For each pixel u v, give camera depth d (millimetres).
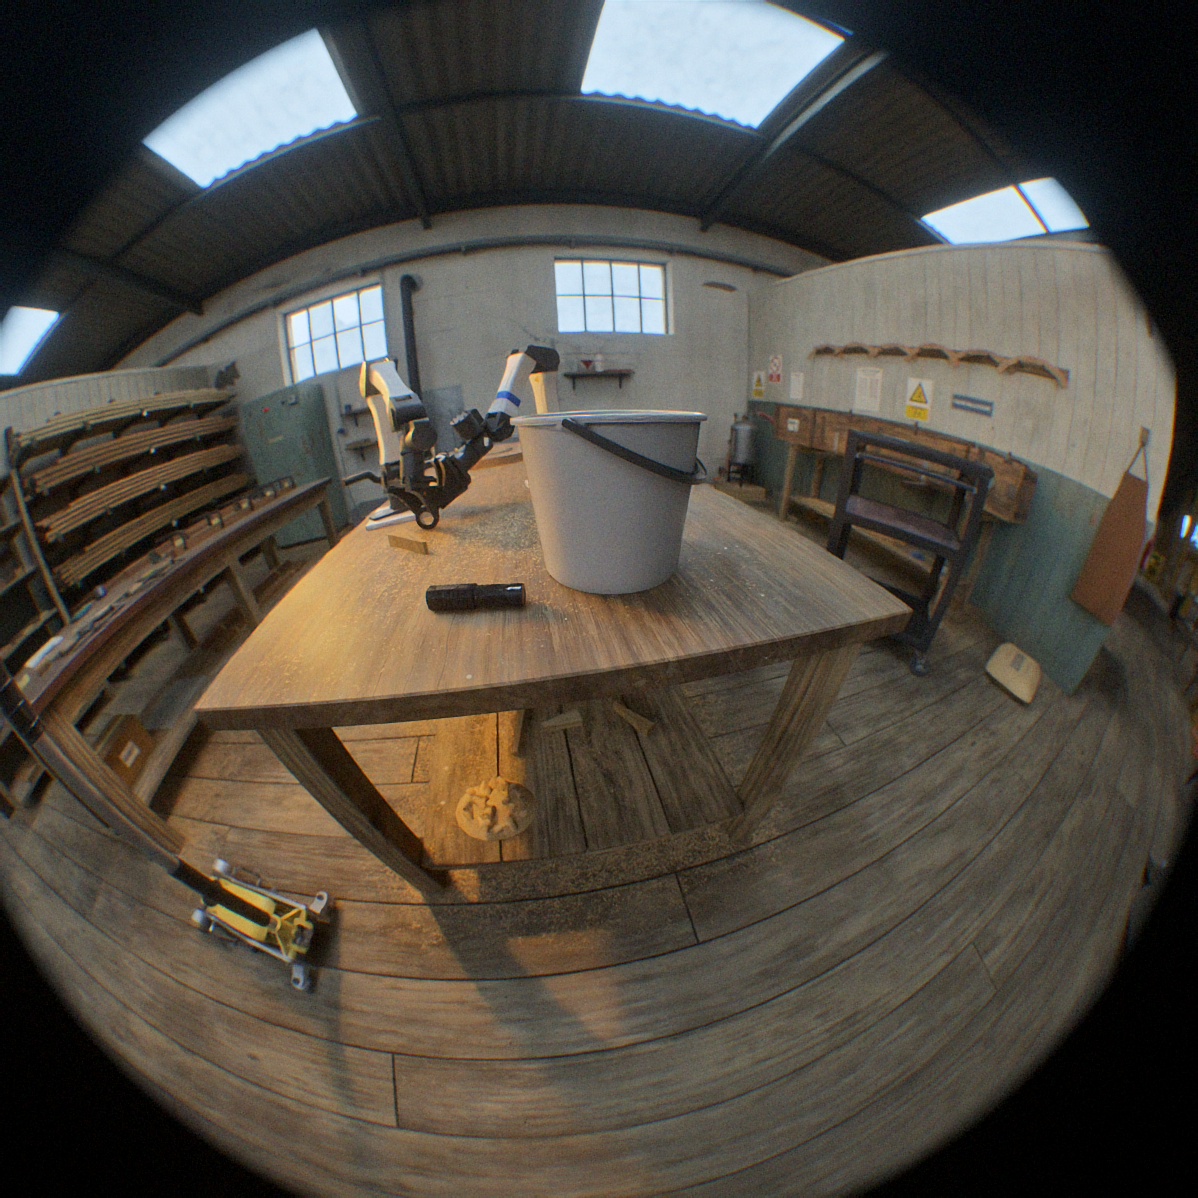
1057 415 733
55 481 712
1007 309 729
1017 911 363
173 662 1721
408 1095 303
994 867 531
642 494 425
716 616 457
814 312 2460
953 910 499
